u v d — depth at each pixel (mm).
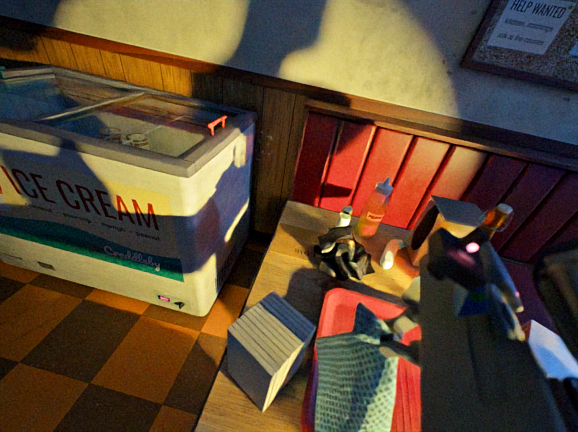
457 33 905
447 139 1010
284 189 1442
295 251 662
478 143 1001
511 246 1246
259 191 1483
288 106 1164
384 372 272
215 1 981
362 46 979
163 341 1139
